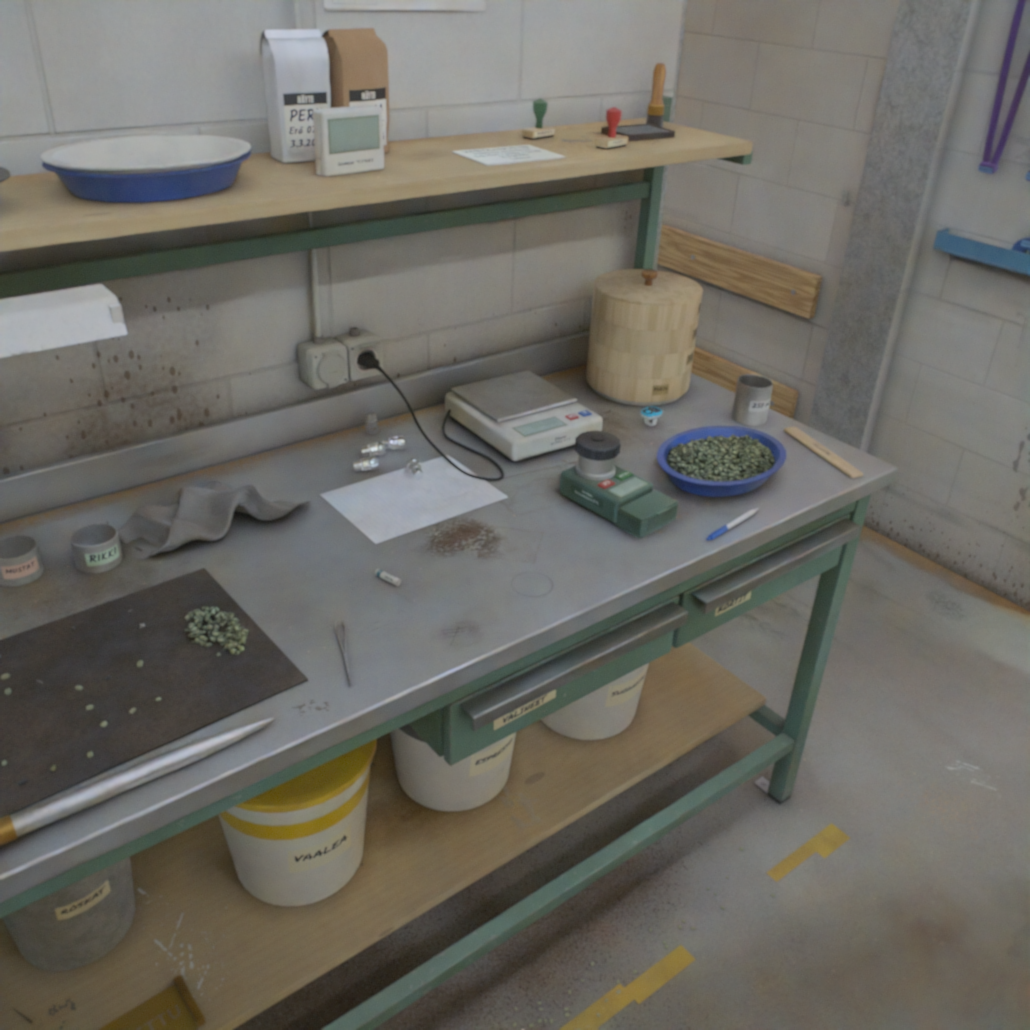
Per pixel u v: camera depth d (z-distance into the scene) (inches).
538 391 71.75
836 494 65.02
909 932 74.95
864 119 111.11
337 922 63.85
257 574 54.23
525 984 69.89
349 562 55.63
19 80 49.45
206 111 55.76
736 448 67.15
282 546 56.76
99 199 46.04
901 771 89.62
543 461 67.29
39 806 38.30
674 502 60.48
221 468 64.45
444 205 68.47
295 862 61.77
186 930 62.88
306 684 46.57
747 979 70.97
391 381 65.91
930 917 76.19
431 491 62.97
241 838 61.15
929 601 113.30
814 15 112.33
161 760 40.90
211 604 51.49
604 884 77.56
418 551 56.92
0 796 39.77
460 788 70.62
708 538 59.09
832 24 110.89
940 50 99.90
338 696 45.95
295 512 60.09
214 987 59.61
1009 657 104.88
